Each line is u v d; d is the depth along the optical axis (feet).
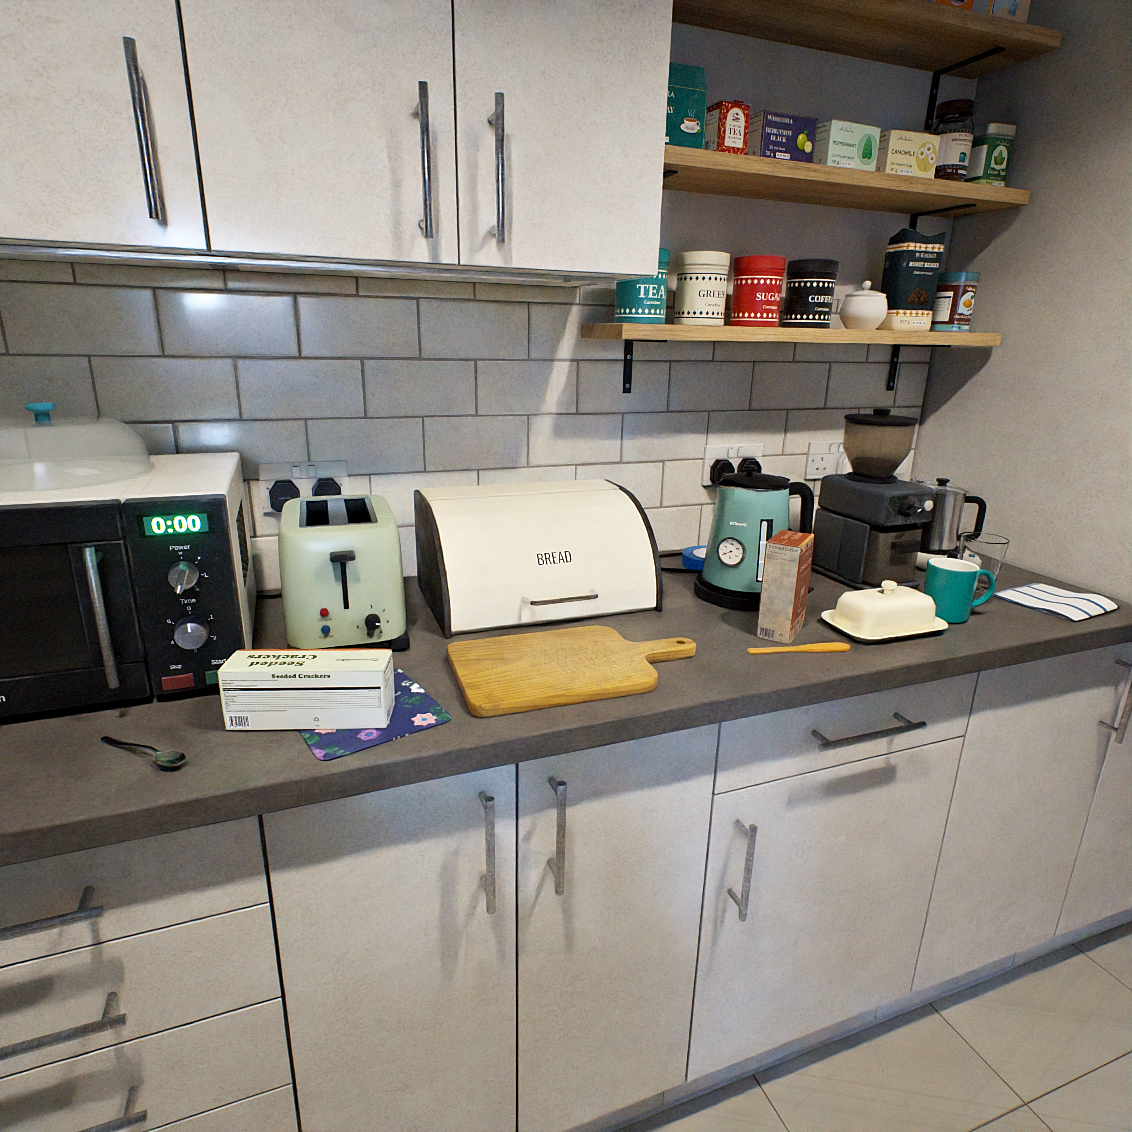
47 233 2.572
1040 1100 4.432
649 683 3.100
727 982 3.856
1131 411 4.248
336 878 2.797
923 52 4.495
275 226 2.817
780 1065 4.601
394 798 2.786
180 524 2.751
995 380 5.037
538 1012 3.408
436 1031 3.211
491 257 3.143
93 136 2.540
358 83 2.779
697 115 3.779
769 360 5.001
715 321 4.212
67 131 2.511
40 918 2.427
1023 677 4.017
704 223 4.559
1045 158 4.585
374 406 4.131
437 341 4.152
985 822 4.297
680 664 3.390
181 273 3.610
